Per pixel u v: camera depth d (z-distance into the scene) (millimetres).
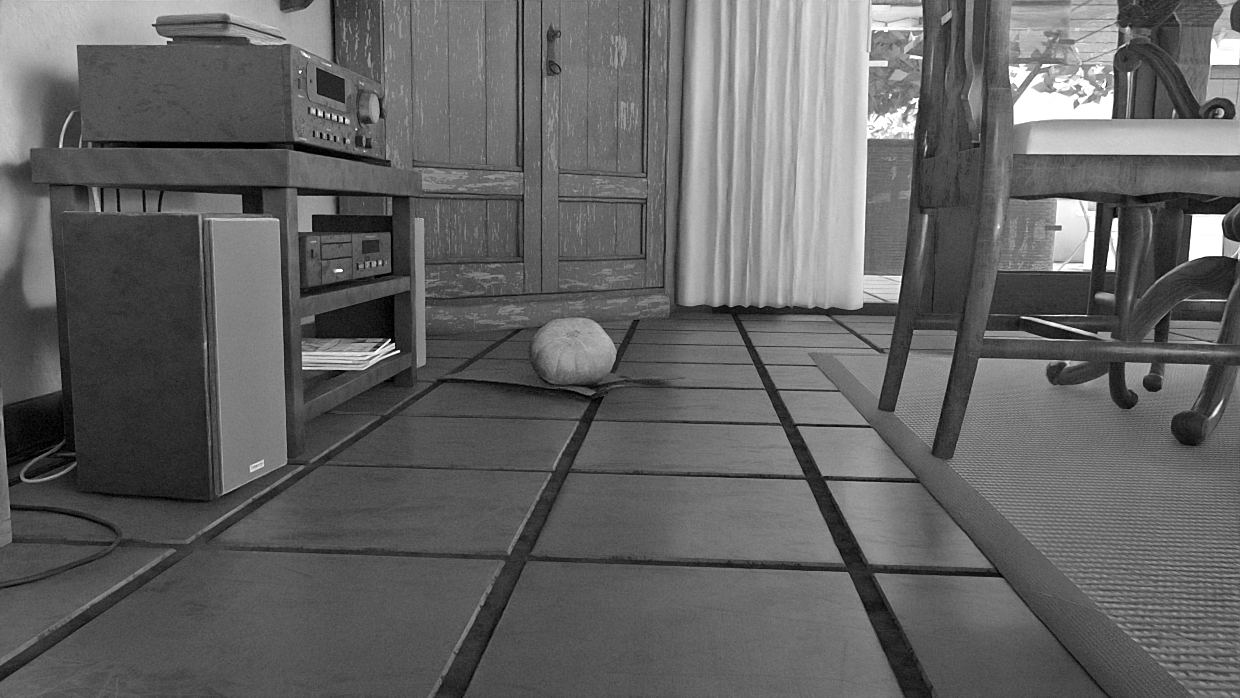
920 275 1797
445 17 2895
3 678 767
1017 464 1447
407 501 1242
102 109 1427
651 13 3402
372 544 1079
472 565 1018
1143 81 3547
